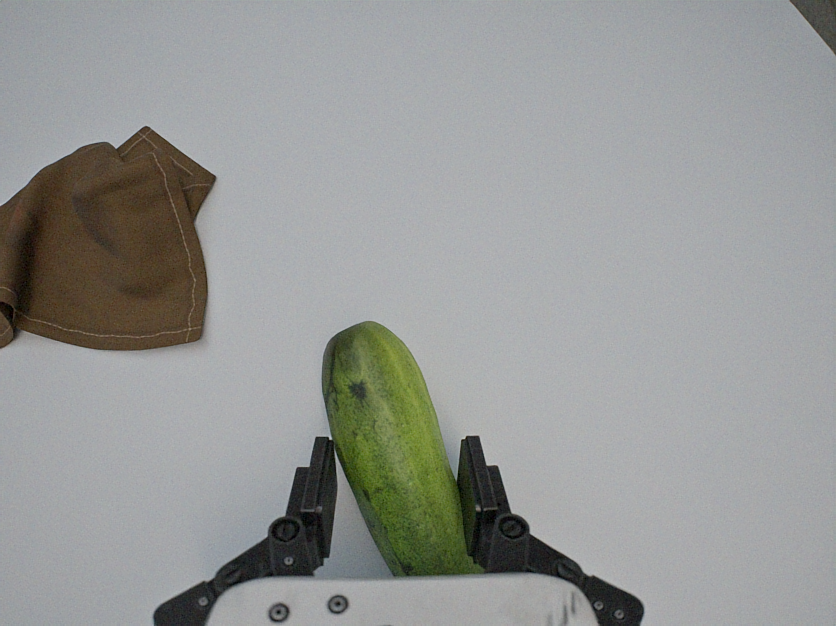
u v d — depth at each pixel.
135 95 0.261
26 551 0.171
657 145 0.290
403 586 0.104
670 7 0.355
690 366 0.237
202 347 0.214
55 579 0.169
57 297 0.206
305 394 0.212
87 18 0.283
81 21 0.281
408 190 0.255
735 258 0.266
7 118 0.247
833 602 0.197
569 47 0.314
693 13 0.358
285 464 0.200
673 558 0.201
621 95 0.302
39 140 0.243
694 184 0.282
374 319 0.227
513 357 0.228
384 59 0.288
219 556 0.183
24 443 0.187
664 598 0.194
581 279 0.247
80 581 0.171
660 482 0.214
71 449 0.190
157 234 0.209
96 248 0.220
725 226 0.273
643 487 0.212
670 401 0.229
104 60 0.269
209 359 0.212
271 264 0.232
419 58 0.292
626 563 0.199
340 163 0.256
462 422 0.215
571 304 0.241
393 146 0.264
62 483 0.184
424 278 0.238
